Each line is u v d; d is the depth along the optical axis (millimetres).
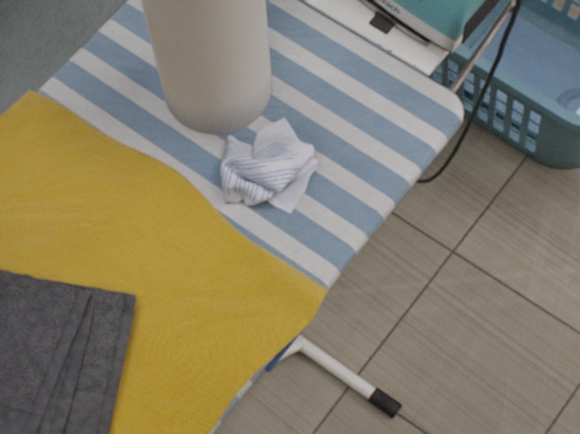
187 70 1069
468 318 2025
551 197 2123
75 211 1134
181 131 1170
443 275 2063
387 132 1161
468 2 1147
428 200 2129
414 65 1208
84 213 1132
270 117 1174
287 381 1986
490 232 2096
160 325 1078
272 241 1112
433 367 1988
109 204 1136
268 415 1961
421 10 1179
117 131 1173
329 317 2035
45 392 1020
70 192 1143
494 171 2151
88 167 1155
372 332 2020
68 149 1165
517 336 2008
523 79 2221
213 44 1028
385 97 1179
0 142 1170
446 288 2052
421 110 1171
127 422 1038
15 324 1049
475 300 2040
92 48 1218
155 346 1069
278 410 1964
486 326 2018
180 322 1078
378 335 2017
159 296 1091
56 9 1438
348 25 1233
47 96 1194
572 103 2197
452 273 2064
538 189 2131
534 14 2297
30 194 1143
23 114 1184
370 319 2031
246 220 1123
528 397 1960
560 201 2119
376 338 2015
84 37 1526
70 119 1180
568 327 2012
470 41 2275
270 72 1160
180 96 1120
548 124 1981
